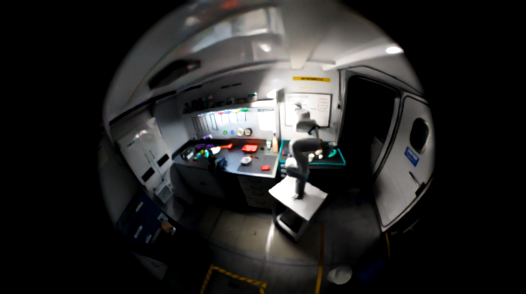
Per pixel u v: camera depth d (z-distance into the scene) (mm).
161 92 726
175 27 88
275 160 1371
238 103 1273
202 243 1219
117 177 590
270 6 101
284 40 319
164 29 72
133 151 767
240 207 1813
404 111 688
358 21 75
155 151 1113
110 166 487
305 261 956
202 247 1159
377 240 788
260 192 1435
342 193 1741
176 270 694
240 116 1509
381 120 3111
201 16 93
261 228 1468
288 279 775
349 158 2503
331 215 1452
